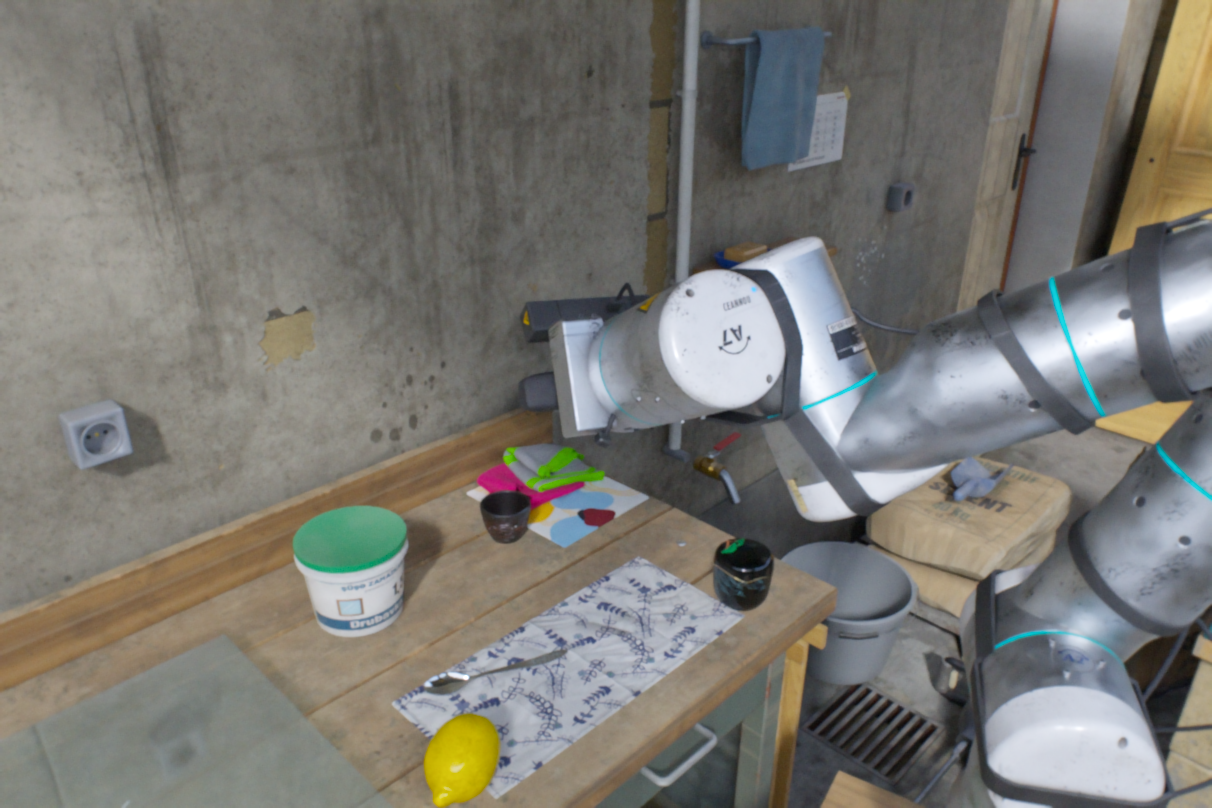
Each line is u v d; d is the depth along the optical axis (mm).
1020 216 3585
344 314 1293
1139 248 594
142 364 1112
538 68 1404
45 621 1081
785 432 709
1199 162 3232
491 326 1496
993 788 665
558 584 1270
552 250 1541
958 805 745
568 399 752
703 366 626
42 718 1034
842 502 699
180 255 1105
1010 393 621
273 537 1274
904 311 2574
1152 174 3339
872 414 679
